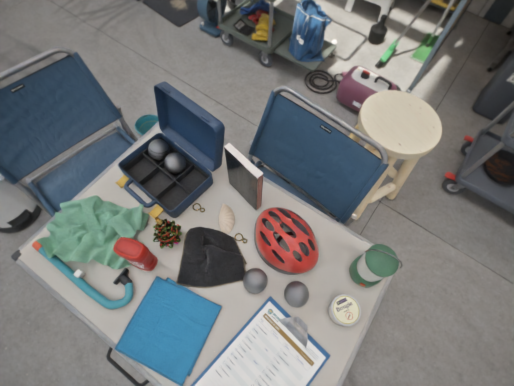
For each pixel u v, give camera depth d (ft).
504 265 5.488
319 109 3.517
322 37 6.636
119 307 2.743
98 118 4.467
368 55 7.929
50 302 4.927
